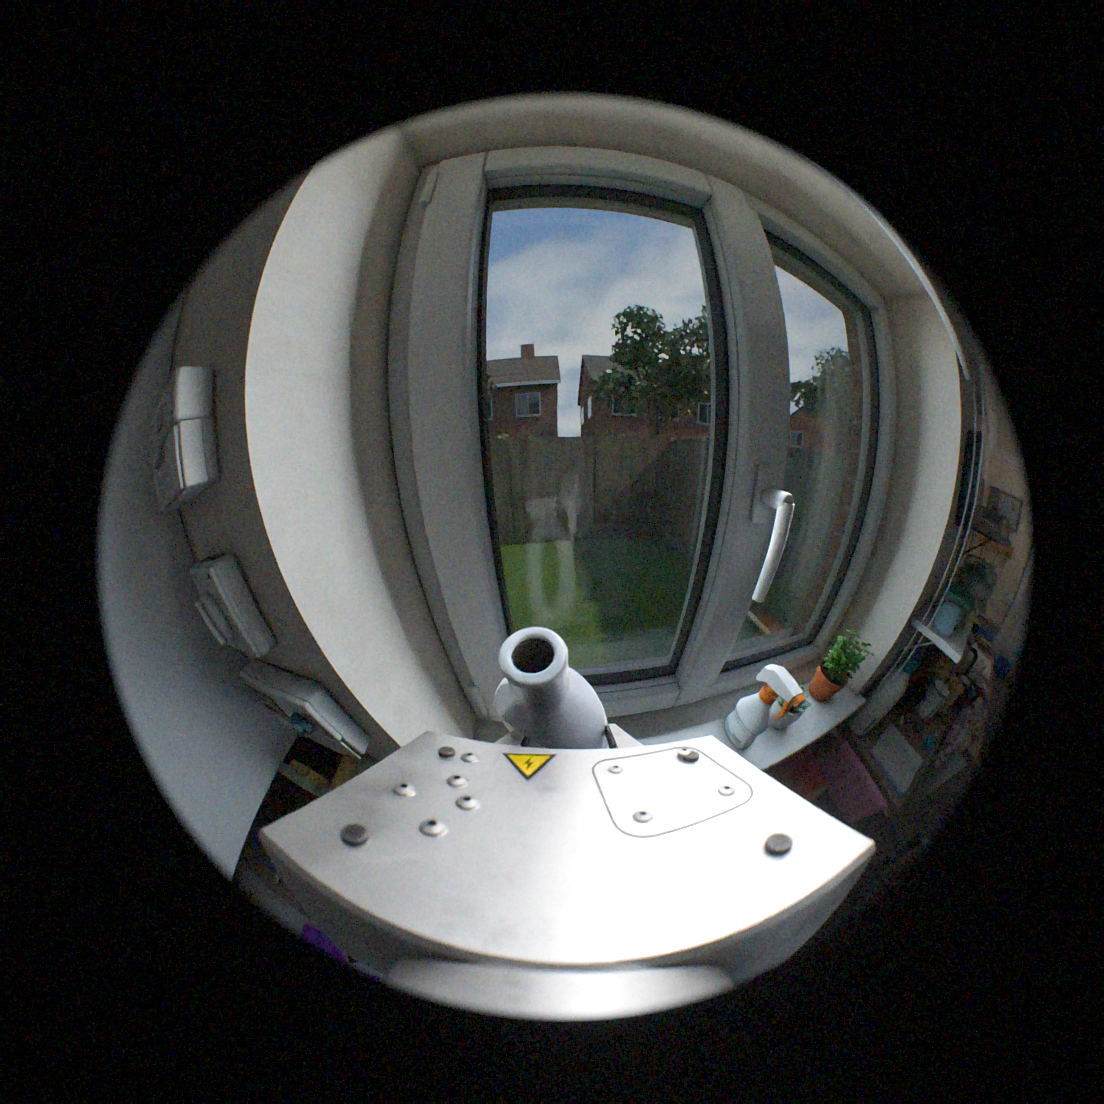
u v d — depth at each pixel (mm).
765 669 295
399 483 229
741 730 311
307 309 61
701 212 91
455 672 350
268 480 80
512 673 98
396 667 211
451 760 60
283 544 96
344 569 156
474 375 194
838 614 379
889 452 213
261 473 74
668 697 375
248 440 60
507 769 60
